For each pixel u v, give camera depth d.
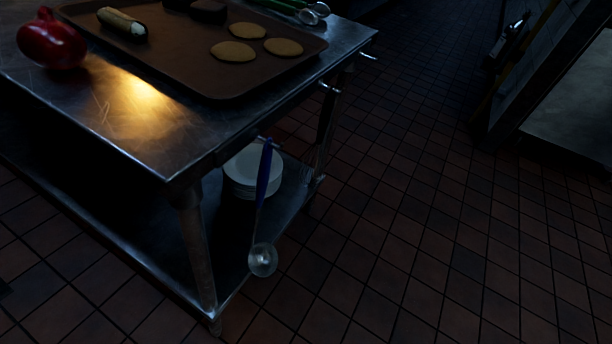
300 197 1.128
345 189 1.578
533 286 1.335
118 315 0.984
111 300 1.013
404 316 1.140
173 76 0.437
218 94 0.454
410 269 1.293
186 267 0.863
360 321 1.099
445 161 1.912
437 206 1.600
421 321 1.137
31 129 1.150
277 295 1.118
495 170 1.926
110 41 0.482
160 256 0.874
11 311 0.943
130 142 0.355
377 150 1.870
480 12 5.322
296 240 1.303
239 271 0.881
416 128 2.136
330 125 1.017
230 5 0.723
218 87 0.468
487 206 1.665
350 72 0.866
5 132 1.118
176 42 0.556
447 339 1.105
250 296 1.099
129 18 0.517
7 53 0.446
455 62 3.254
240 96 0.467
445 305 1.200
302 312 1.089
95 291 1.025
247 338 0.998
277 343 1.002
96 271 1.072
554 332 1.194
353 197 1.546
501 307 1.235
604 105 1.754
